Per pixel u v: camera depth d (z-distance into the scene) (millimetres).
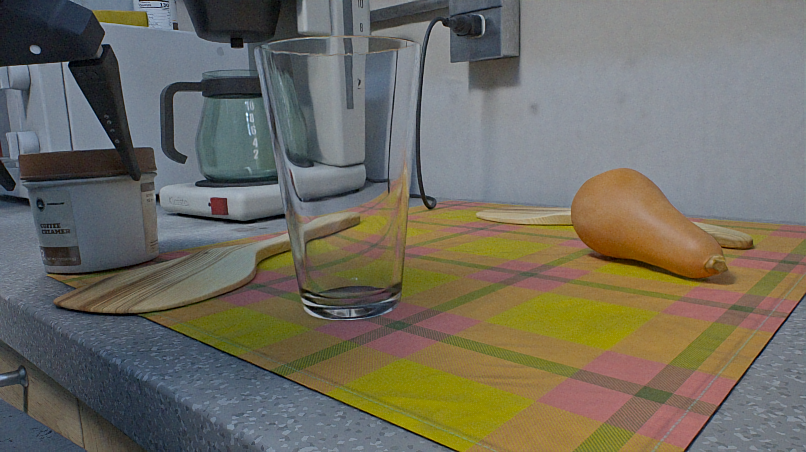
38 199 441
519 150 806
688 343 272
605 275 396
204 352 285
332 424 211
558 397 223
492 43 753
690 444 190
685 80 652
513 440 194
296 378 248
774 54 593
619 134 711
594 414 209
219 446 220
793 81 586
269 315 334
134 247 465
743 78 614
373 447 195
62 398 483
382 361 263
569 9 729
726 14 616
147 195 476
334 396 230
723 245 464
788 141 596
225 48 997
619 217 403
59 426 501
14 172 941
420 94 694
